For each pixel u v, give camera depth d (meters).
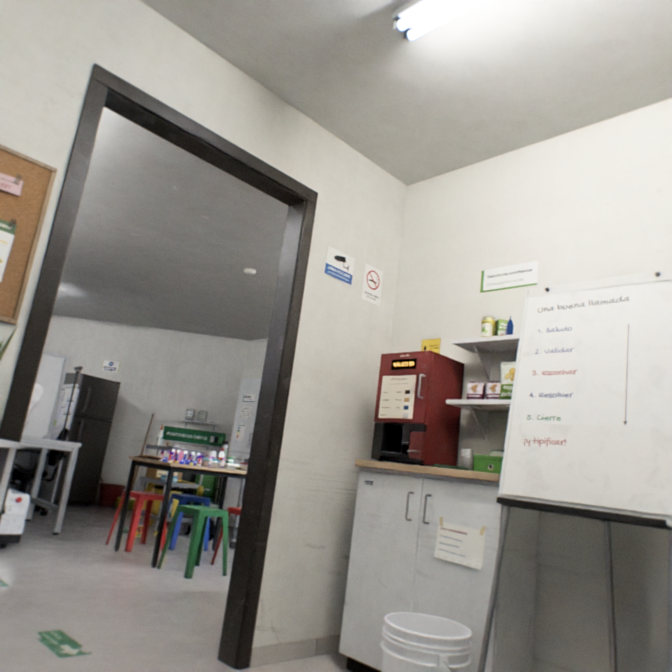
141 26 2.243
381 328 3.134
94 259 5.537
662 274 1.986
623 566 2.094
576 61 2.268
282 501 2.561
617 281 2.089
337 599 2.753
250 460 2.587
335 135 2.979
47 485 6.502
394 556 2.408
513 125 2.712
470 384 2.652
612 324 2.040
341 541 2.800
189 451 5.951
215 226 4.362
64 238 1.961
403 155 3.081
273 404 2.571
